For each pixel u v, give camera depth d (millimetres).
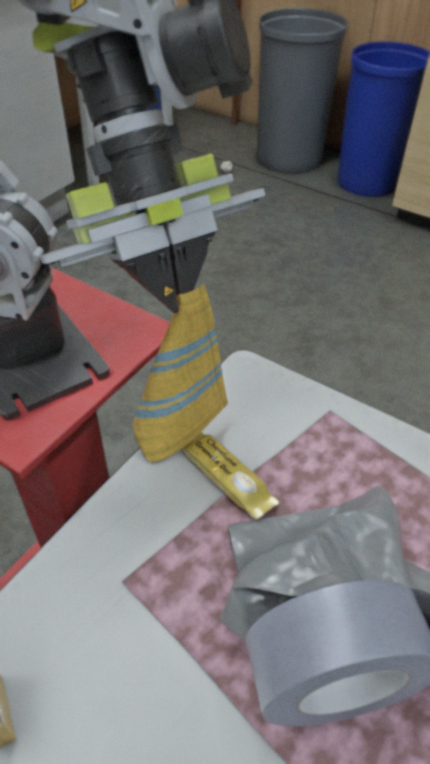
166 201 487
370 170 2406
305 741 452
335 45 2288
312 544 477
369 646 374
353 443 649
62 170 2180
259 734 457
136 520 584
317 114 2456
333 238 2273
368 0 2349
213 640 503
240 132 2909
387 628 384
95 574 545
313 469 624
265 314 1959
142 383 1739
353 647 374
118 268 2129
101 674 486
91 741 453
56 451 791
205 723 462
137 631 510
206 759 445
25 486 891
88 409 657
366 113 2264
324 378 1759
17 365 686
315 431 660
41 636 506
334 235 2287
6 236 576
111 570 548
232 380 716
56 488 829
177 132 501
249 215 2382
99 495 603
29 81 1907
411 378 1762
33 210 607
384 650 373
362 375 1769
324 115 2487
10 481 1501
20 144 1978
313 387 709
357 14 2401
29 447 620
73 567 549
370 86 2193
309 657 379
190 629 509
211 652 496
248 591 473
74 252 487
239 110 2966
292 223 2344
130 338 737
